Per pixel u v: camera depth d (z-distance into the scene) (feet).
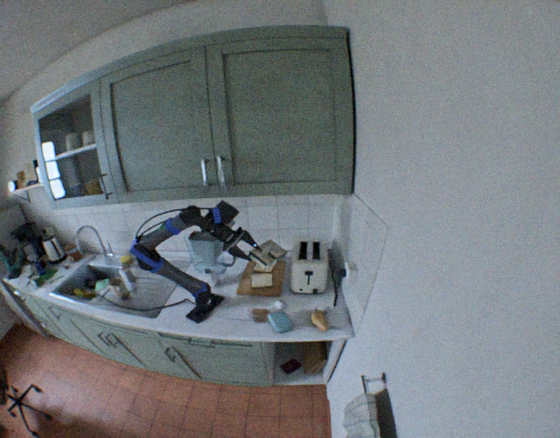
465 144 0.708
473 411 0.345
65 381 2.931
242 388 3.846
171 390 3.623
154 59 1.877
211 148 2.400
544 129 0.274
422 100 0.944
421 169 1.119
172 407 3.155
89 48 2.343
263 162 2.477
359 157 2.261
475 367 0.504
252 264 3.912
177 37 2.447
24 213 4.259
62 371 3.217
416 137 1.111
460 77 0.583
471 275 0.710
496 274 0.559
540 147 0.317
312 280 3.004
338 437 1.986
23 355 3.022
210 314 2.834
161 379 3.895
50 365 3.223
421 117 1.006
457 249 0.828
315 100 2.117
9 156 3.399
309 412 3.145
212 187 2.619
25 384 2.002
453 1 0.289
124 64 1.864
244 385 3.615
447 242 0.911
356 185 2.468
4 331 3.249
